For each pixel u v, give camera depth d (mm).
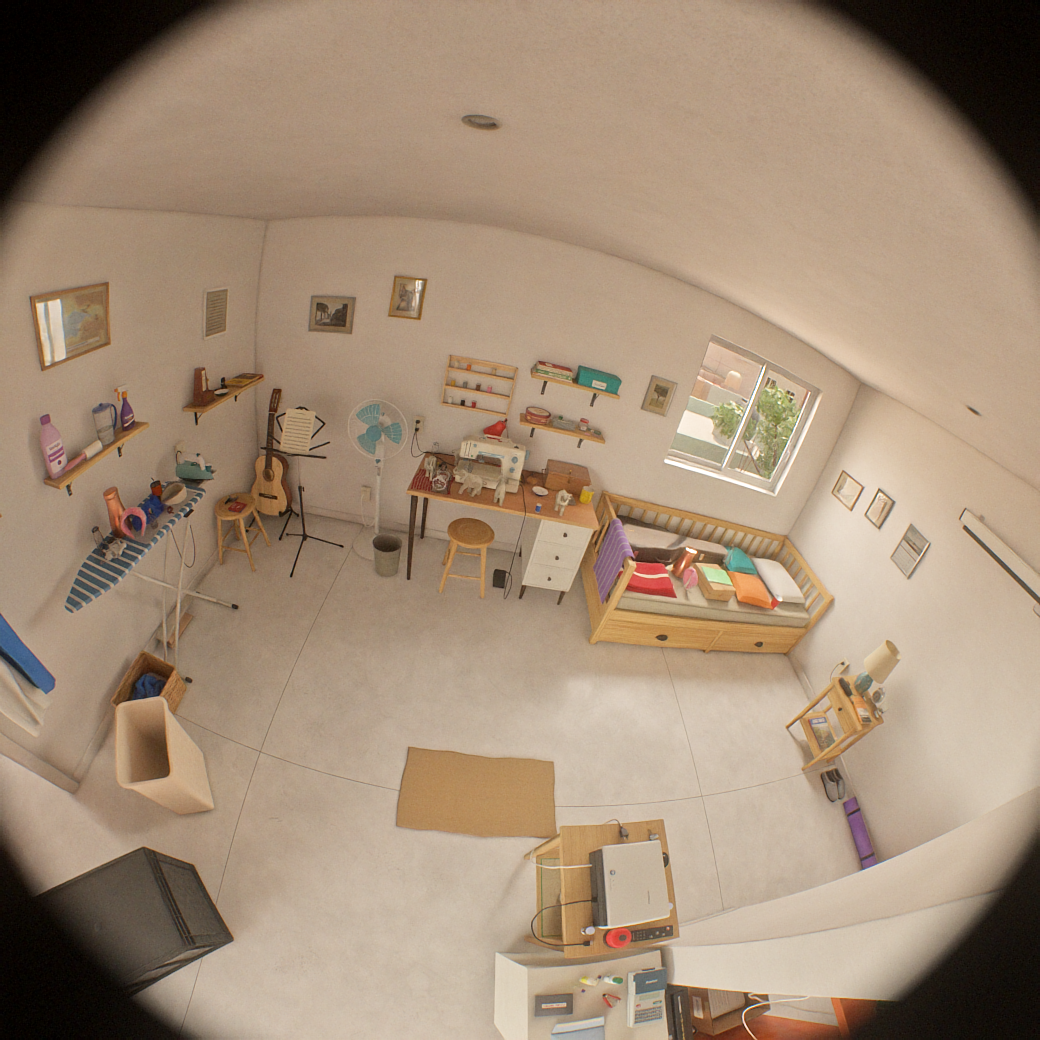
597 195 916
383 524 3125
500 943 965
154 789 786
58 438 733
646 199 817
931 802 955
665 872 904
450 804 1518
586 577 2986
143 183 501
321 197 1258
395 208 1600
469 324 2280
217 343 1805
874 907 268
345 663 2036
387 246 1957
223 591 2146
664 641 2623
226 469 2312
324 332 2256
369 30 186
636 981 526
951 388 775
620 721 2114
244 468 2567
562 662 2422
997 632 922
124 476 1276
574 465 2793
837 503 2580
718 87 220
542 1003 483
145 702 984
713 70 191
